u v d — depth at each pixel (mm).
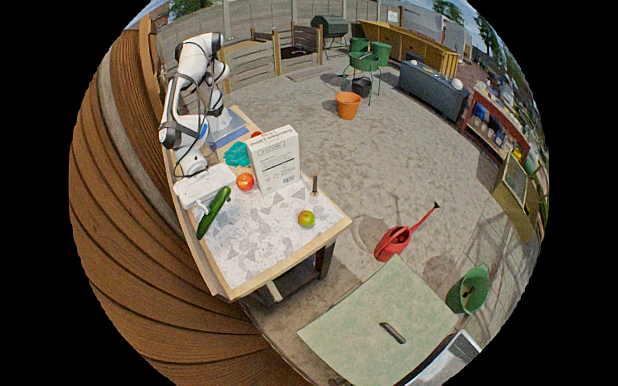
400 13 5063
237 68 2936
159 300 308
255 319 1191
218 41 617
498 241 1436
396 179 1988
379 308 560
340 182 1967
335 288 1374
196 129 567
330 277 1429
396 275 629
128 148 480
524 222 1280
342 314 557
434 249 1510
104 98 266
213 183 616
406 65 2798
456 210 1737
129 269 250
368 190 1908
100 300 72
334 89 3124
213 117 1092
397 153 2218
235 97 3040
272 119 2595
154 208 665
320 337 508
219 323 571
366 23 4237
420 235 1605
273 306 1286
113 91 385
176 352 195
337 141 2321
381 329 510
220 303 785
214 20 2744
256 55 2968
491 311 929
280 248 744
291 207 852
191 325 361
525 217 1257
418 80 2785
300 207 852
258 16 3251
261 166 762
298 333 518
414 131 2493
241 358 467
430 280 1341
